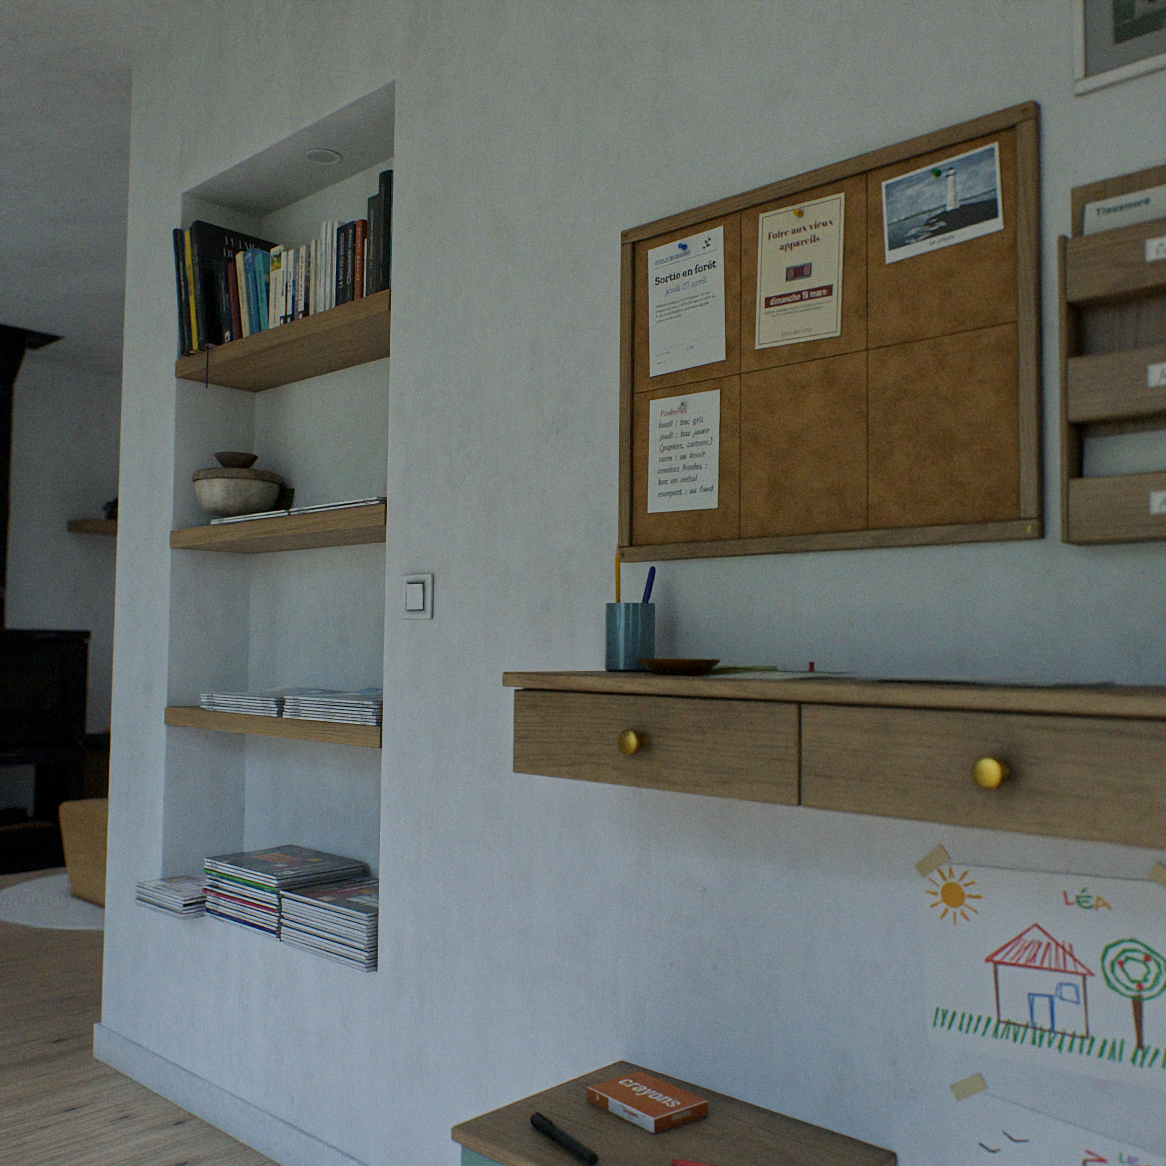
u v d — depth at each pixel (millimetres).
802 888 1465
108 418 6314
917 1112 1345
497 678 1876
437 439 2011
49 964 3575
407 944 2001
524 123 1894
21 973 3475
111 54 2880
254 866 2350
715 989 1550
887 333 1409
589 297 1774
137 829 2705
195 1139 2325
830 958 1433
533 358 1853
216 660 2736
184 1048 2508
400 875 2024
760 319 1538
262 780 2731
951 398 1347
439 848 1955
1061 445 1218
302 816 2609
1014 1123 1266
